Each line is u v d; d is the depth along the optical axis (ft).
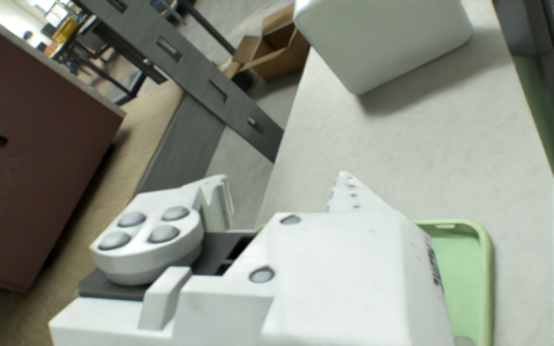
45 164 0.875
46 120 0.892
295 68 6.758
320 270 0.195
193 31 13.115
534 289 0.446
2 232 0.790
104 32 6.314
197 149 0.939
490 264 0.472
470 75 0.681
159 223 0.257
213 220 0.382
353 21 0.701
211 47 10.822
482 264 0.471
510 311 0.450
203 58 0.984
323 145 0.844
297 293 0.179
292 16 6.822
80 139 0.946
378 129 0.759
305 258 0.208
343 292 0.174
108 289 0.230
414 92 0.750
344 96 0.891
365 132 0.779
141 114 1.079
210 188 0.439
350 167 0.753
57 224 0.872
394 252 0.201
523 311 0.441
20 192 0.827
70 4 26.508
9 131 0.831
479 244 0.513
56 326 0.206
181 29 14.450
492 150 0.576
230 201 0.496
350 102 0.864
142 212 0.282
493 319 0.456
